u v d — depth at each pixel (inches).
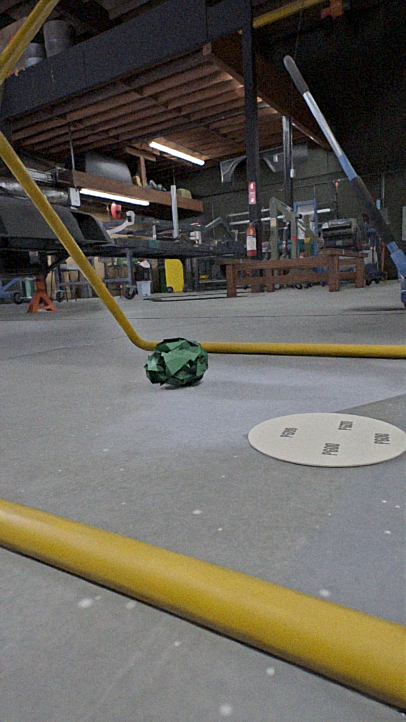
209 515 12.02
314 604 7.16
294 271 279.52
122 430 19.73
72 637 8.11
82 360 40.88
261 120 407.78
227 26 252.97
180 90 338.59
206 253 403.47
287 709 6.54
